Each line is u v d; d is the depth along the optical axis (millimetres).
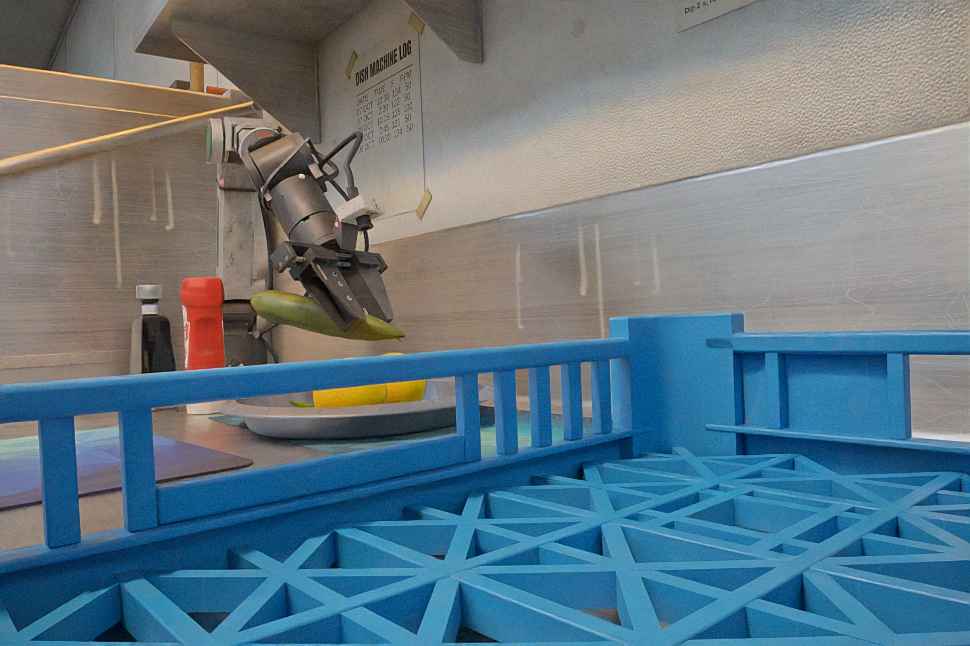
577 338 756
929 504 298
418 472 324
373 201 740
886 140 505
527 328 818
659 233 667
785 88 615
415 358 320
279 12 1178
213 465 528
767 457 394
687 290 644
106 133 1242
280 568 246
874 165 512
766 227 581
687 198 641
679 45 699
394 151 1122
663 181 677
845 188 529
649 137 733
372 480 307
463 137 982
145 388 245
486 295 875
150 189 1286
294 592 228
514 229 829
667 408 437
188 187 1327
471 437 343
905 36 536
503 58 910
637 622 191
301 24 1231
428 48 1041
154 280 1287
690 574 229
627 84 753
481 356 345
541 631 201
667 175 717
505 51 906
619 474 383
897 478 334
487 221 870
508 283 841
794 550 247
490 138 936
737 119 653
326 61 1301
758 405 413
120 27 2640
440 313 954
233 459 550
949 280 476
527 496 347
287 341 1360
